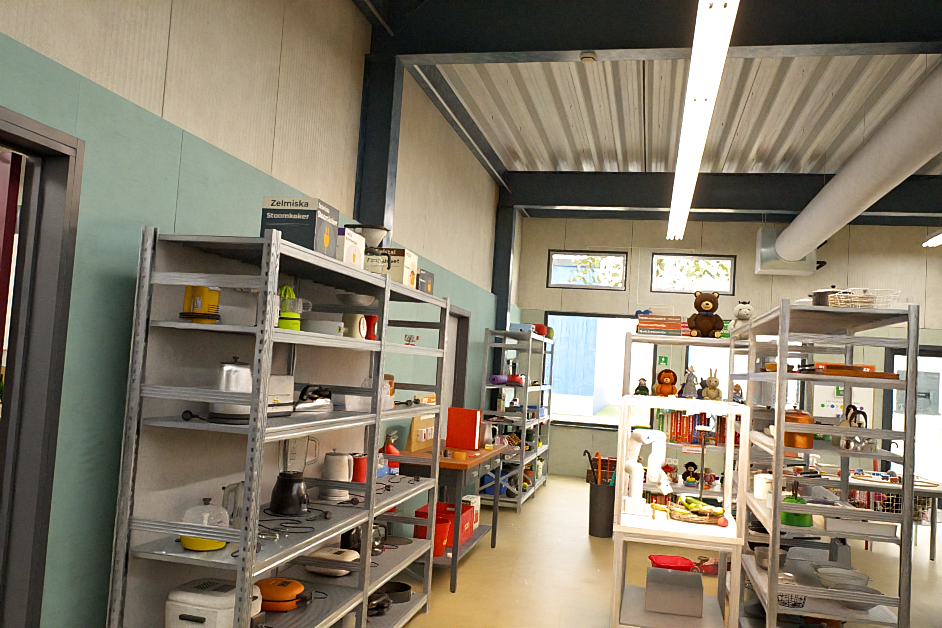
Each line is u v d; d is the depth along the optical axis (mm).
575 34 5355
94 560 2981
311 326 3483
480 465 6091
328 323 3494
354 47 5400
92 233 2879
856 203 7115
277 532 3155
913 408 3748
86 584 2944
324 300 4458
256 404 2729
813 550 5275
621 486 4380
